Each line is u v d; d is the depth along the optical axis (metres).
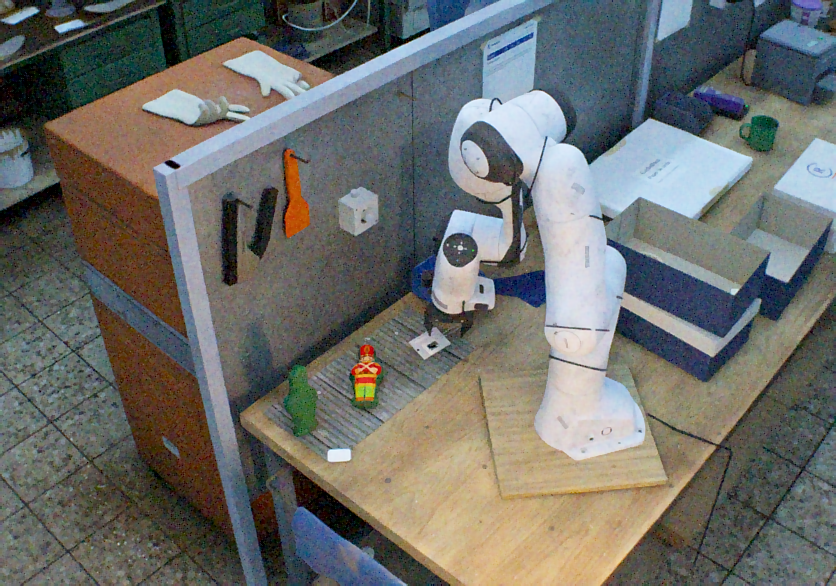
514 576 1.623
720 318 1.902
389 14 4.968
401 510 1.740
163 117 2.132
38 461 2.928
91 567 2.615
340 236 2.028
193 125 2.085
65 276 3.685
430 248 2.321
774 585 2.547
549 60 2.376
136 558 2.644
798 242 2.371
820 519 2.722
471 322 2.024
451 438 1.880
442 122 2.136
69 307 3.534
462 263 1.810
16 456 2.943
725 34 3.202
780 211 2.362
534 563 1.644
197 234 1.701
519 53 2.256
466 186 1.726
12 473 2.886
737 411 1.925
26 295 3.592
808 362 2.878
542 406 1.850
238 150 1.664
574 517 1.722
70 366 3.278
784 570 2.585
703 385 1.987
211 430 1.984
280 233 1.875
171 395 2.352
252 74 2.269
